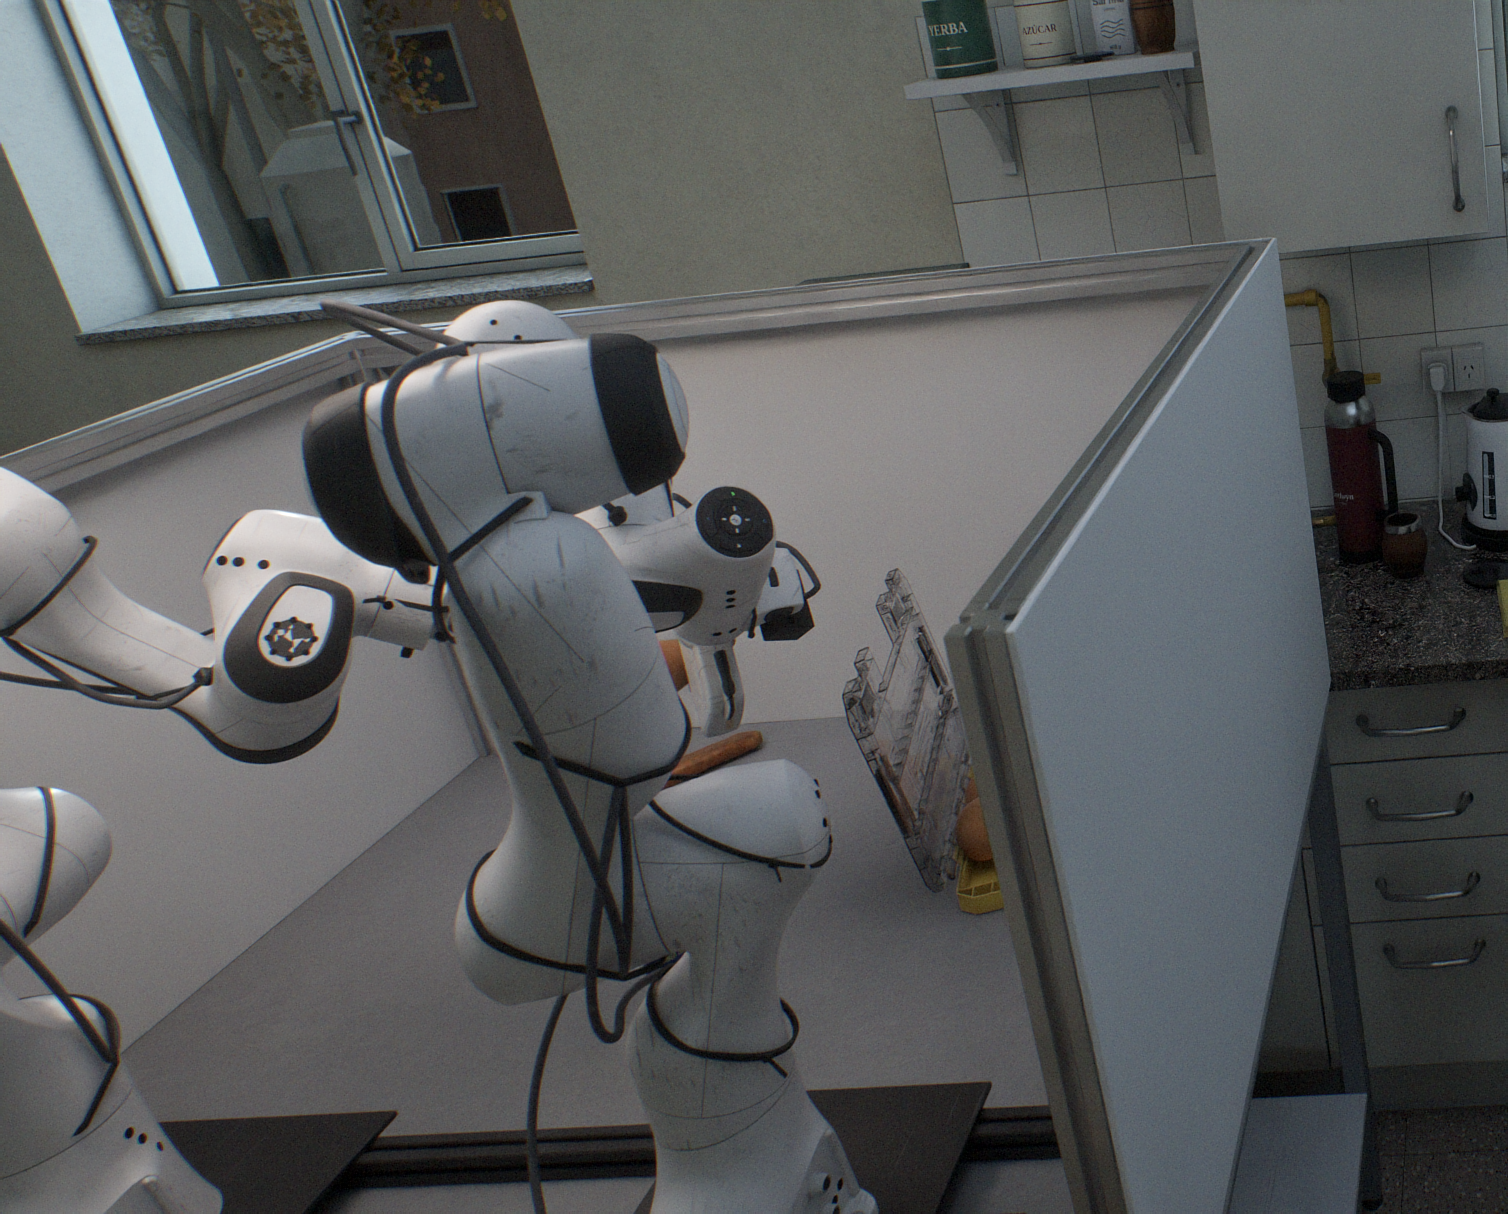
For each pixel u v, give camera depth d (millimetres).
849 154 2349
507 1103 1327
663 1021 993
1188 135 2287
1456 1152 2262
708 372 1799
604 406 851
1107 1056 861
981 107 2200
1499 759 2036
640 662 872
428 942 1582
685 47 2300
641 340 893
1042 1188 1163
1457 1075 2326
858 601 1904
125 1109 1124
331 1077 1389
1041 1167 1184
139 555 1514
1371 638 2035
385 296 2516
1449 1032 2214
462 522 819
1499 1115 2321
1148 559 1029
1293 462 1714
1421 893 2124
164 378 2551
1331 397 2210
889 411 1805
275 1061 1421
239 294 2658
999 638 755
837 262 2415
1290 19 1950
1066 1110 869
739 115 2335
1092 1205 897
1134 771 958
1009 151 2320
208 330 2495
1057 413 1793
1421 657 1965
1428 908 2133
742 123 2339
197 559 1580
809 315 1723
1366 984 2189
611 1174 1224
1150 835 987
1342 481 2236
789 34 2285
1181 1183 1007
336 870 1734
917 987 1416
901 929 1506
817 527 1868
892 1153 1168
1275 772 1466
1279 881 1448
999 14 2259
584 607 826
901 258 2407
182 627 1206
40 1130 1066
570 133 2359
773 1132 1038
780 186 2373
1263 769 1403
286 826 1669
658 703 895
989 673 773
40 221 2468
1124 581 964
